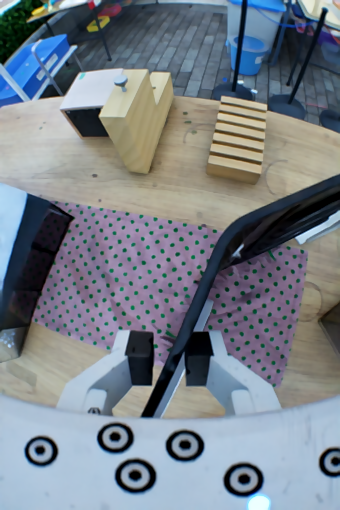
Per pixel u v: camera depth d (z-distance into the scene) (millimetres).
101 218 334
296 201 76
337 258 295
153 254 319
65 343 312
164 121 347
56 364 308
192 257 313
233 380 68
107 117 216
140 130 263
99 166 351
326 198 102
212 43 1496
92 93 278
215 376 77
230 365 73
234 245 90
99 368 70
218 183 328
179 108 356
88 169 352
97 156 355
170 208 328
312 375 273
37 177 362
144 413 69
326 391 266
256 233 117
